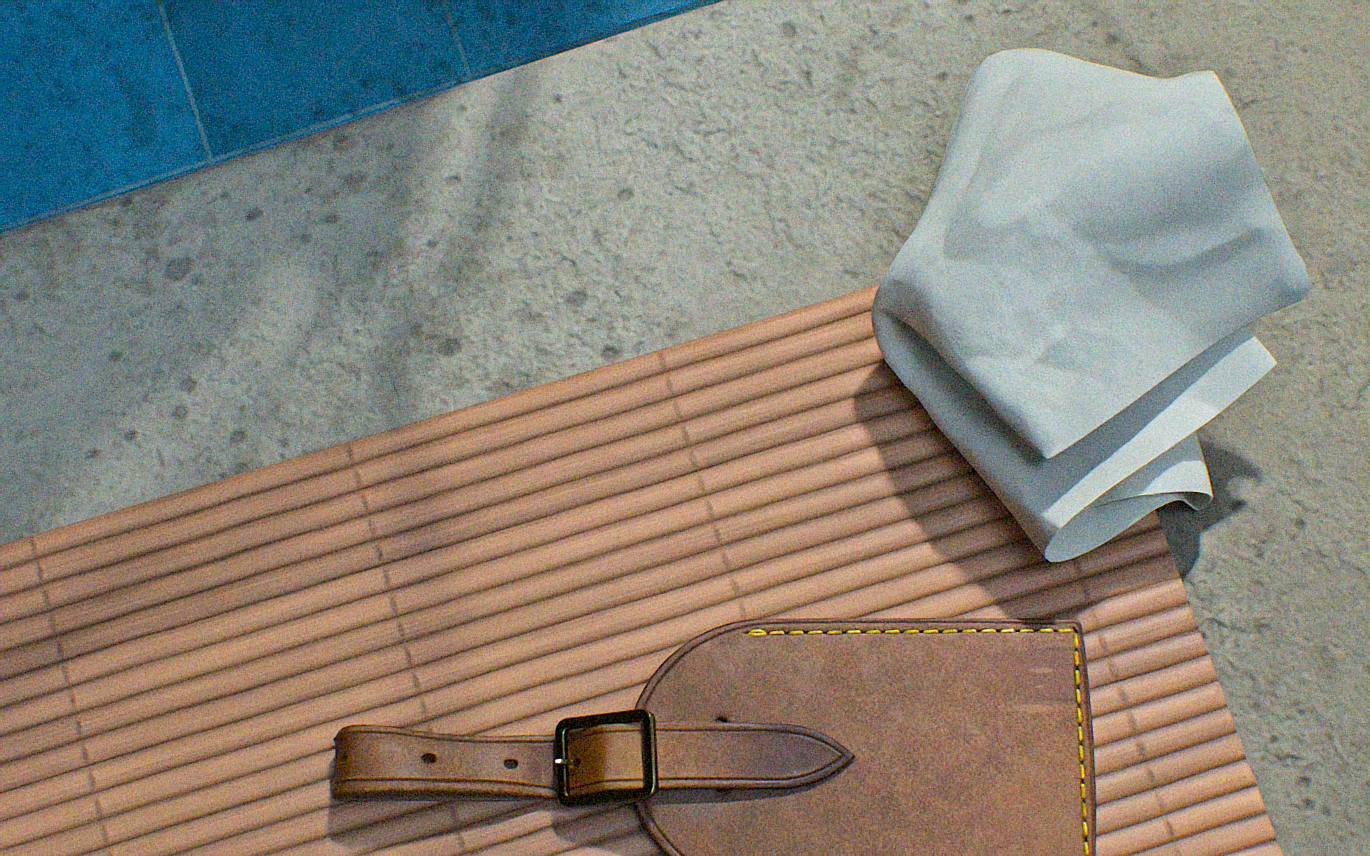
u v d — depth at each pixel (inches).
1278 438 26.03
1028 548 25.61
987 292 24.47
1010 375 24.45
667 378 26.11
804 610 25.48
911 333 25.68
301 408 26.25
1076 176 24.25
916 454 25.87
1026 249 24.39
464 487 25.84
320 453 25.95
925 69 27.11
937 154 26.86
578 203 26.78
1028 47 27.15
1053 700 25.05
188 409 26.26
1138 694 25.22
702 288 26.52
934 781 24.84
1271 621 25.55
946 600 25.48
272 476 25.90
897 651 25.16
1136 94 24.52
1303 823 25.04
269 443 26.16
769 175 26.83
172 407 26.27
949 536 25.65
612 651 25.40
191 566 25.67
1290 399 26.13
